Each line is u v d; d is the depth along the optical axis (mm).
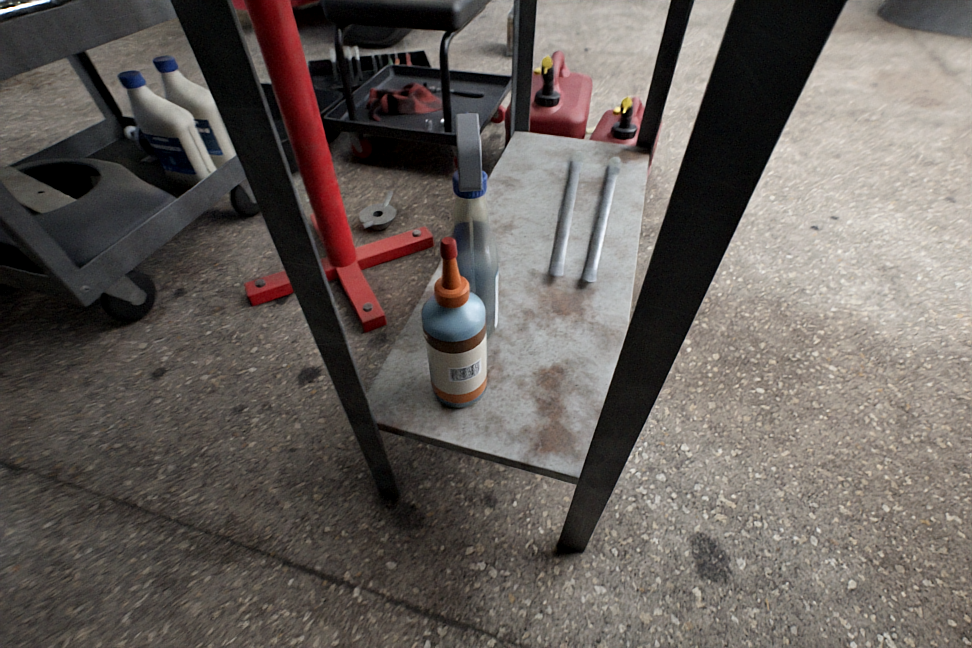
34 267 816
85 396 792
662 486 674
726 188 219
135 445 728
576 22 2239
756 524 636
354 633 555
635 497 664
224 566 607
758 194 1195
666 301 277
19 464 710
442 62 1065
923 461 697
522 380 563
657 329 295
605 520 642
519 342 604
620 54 1924
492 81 1450
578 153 920
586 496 491
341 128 1251
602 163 916
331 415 761
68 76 1809
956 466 692
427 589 586
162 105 892
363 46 2036
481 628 557
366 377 813
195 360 843
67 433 744
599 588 585
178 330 894
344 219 908
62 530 642
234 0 2074
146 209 884
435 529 636
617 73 1779
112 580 598
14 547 629
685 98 1612
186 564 609
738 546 617
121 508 661
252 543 626
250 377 816
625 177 879
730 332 875
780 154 1335
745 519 641
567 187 839
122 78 854
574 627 557
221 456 713
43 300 955
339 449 720
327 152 810
